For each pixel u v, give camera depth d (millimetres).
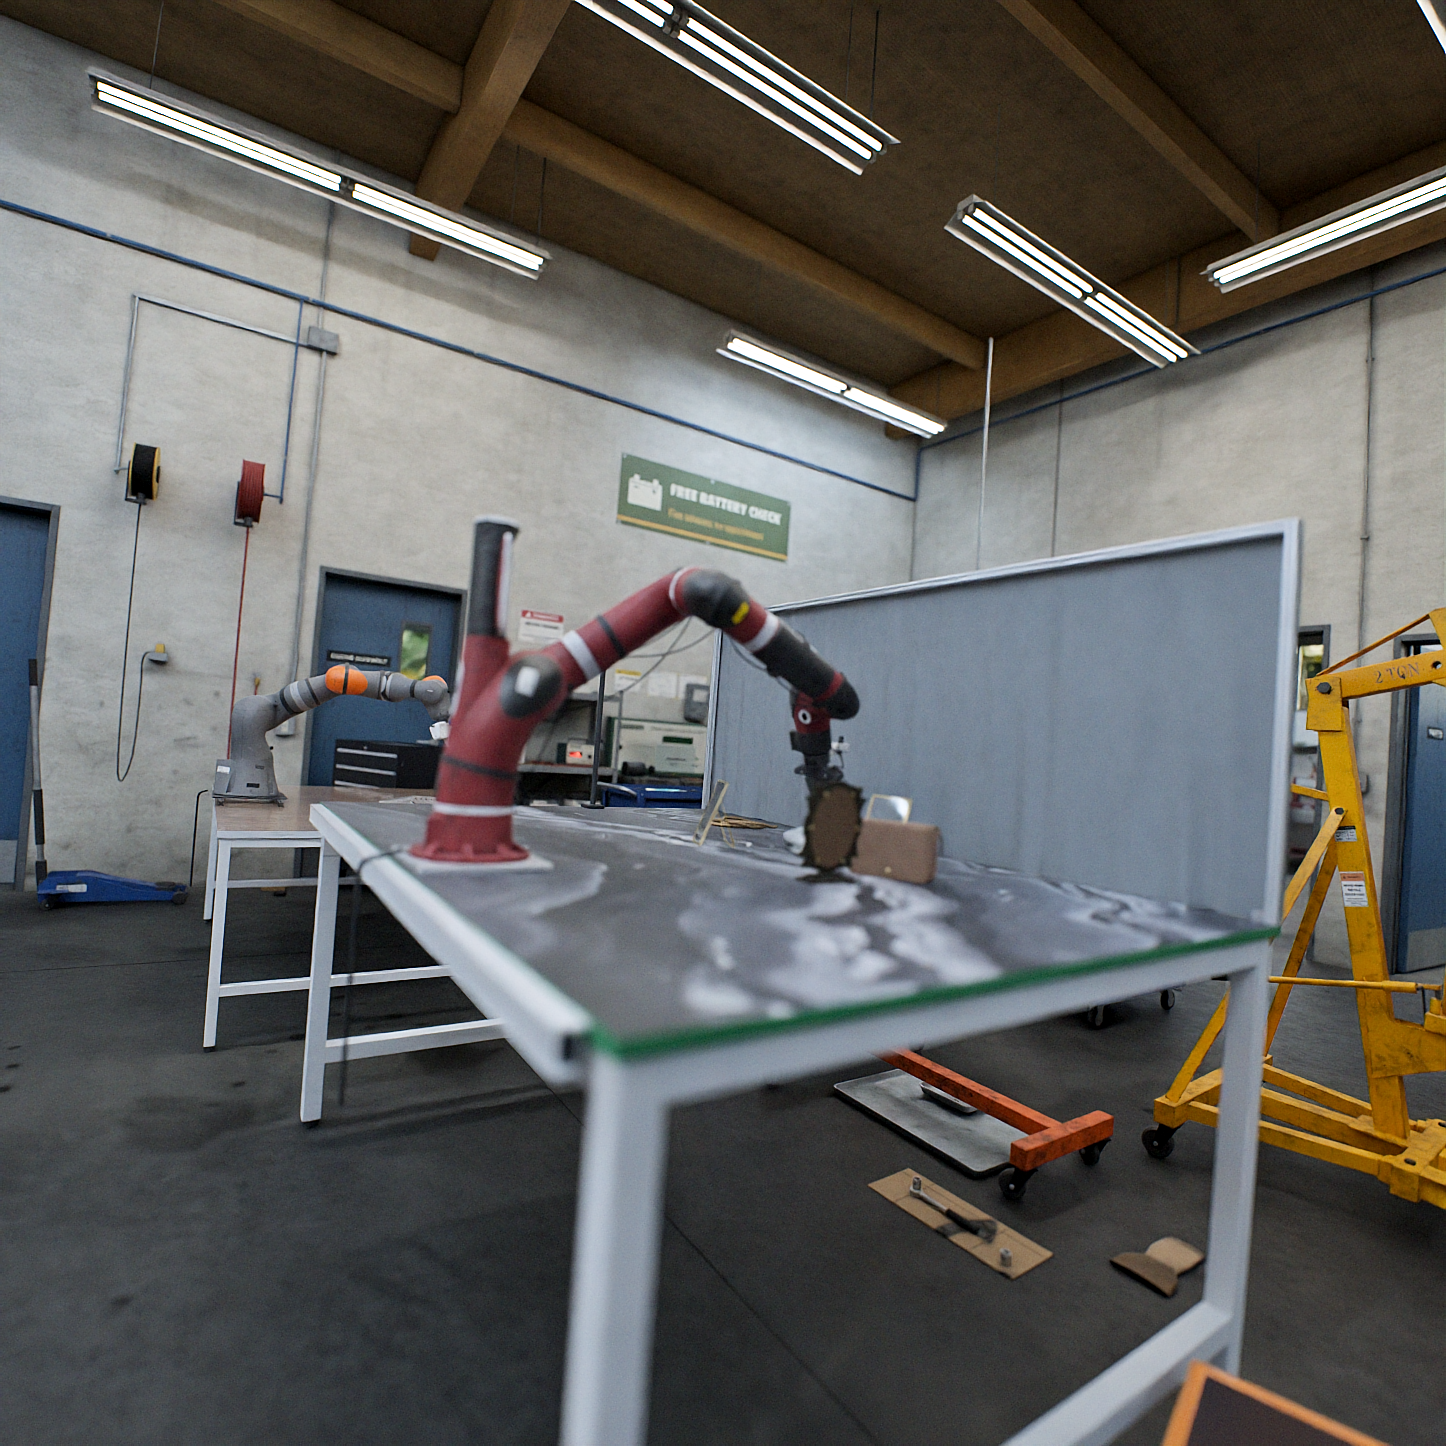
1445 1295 1737
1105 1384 1157
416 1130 2183
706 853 1753
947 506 8051
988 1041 3228
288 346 5119
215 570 4920
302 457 5181
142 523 4703
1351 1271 1814
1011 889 1556
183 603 4829
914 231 5681
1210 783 1495
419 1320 1477
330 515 5283
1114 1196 2097
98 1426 1185
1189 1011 3820
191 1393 1265
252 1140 2056
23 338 4365
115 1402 1232
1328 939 5047
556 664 1446
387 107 4839
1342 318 5230
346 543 5342
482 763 1345
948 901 1375
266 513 5071
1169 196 5103
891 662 2207
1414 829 4898
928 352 7396
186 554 4832
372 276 5394
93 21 4287
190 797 4868
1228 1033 1368
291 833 2680
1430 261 4837
